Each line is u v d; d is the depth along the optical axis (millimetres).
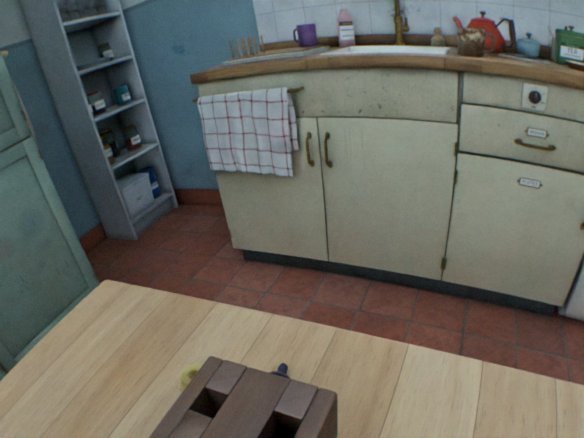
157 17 1624
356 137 1134
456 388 170
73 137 1877
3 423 204
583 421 139
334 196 1329
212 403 152
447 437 153
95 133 1786
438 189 1116
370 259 1442
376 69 948
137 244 2218
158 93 1988
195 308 251
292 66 1044
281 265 1772
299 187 1373
